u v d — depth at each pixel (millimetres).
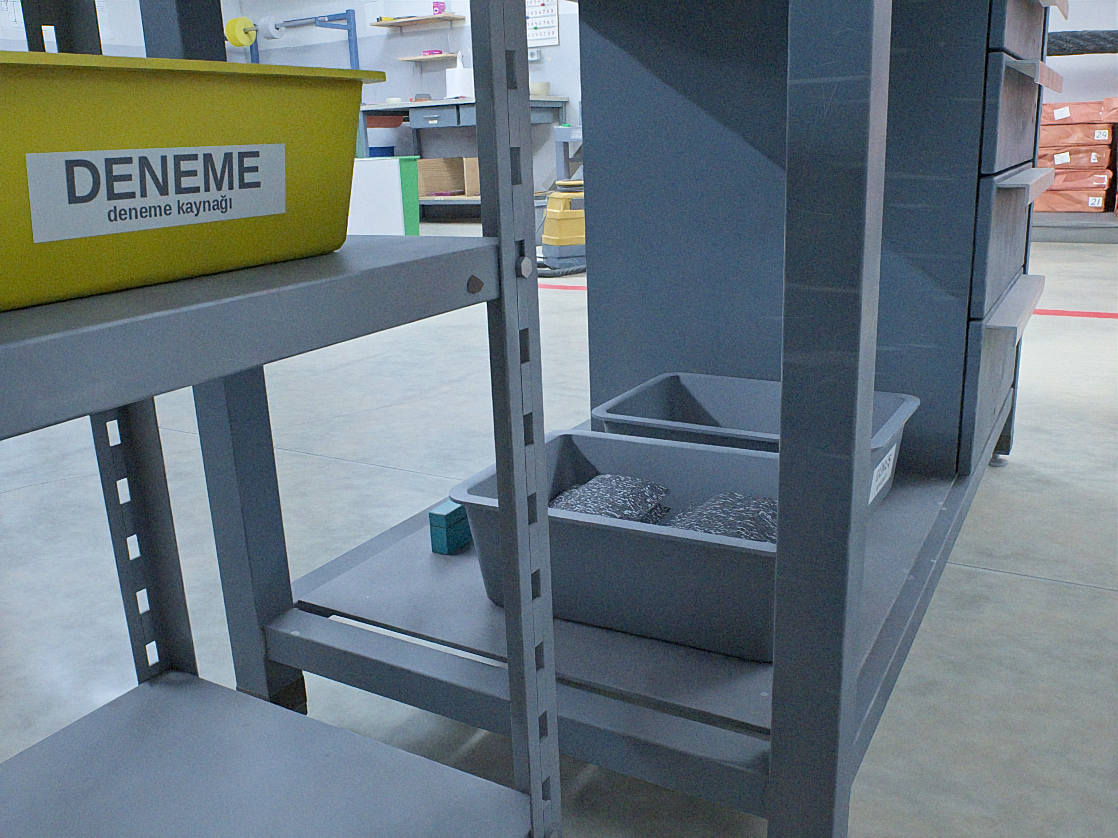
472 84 6594
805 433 559
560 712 718
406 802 654
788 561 585
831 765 606
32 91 336
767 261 1192
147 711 772
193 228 414
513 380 541
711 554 743
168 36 735
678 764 672
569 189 4028
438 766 692
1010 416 1567
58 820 645
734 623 757
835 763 605
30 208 346
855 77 495
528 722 598
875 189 525
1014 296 1287
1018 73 1155
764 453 920
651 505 886
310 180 469
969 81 1028
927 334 1118
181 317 347
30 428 301
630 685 739
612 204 1278
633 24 1200
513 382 541
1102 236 4480
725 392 1204
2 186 335
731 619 756
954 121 1045
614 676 752
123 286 391
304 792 668
